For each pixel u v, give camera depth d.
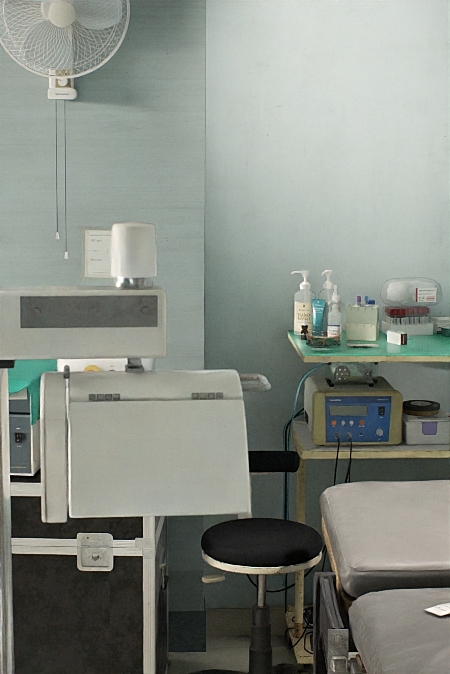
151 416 1.715
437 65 4.682
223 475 1.688
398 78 4.682
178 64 4.490
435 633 3.003
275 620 4.939
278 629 4.944
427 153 4.725
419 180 4.738
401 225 4.758
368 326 4.531
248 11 4.623
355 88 4.679
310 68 4.662
